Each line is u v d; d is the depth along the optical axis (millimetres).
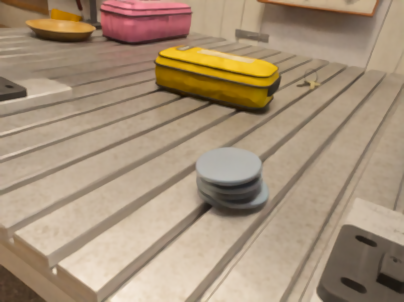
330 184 345
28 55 638
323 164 383
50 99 449
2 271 1142
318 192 329
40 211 265
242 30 1559
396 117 554
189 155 367
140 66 668
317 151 418
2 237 252
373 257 221
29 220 259
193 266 229
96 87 528
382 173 379
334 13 1346
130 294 205
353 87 697
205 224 269
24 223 256
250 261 239
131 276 231
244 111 508
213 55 528
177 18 939
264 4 1472
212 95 515
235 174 271
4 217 252
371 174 374
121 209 275
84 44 774
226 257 244
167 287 212
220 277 239
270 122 480
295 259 246
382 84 741
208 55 525
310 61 889
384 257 210
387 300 192
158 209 279
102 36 889
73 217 259
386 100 635
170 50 534
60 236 241
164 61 526
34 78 485
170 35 939
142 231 254
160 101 507
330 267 209
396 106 649
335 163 388
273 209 317
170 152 368
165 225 262
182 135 410
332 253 220
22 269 279
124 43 833
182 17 958
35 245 231
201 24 1660
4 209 260
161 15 870
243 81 486
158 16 865
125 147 367
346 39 1356
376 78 786
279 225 278
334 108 565
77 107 450
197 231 260
